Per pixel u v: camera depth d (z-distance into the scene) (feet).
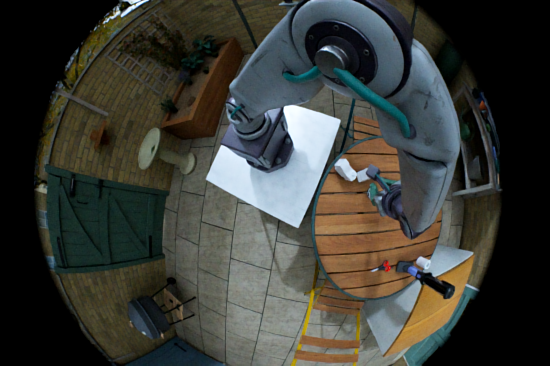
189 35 3.970
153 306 2.897
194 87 4.699
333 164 1.829
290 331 3.525
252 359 3.521
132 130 3.478
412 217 0.367
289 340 3.432
